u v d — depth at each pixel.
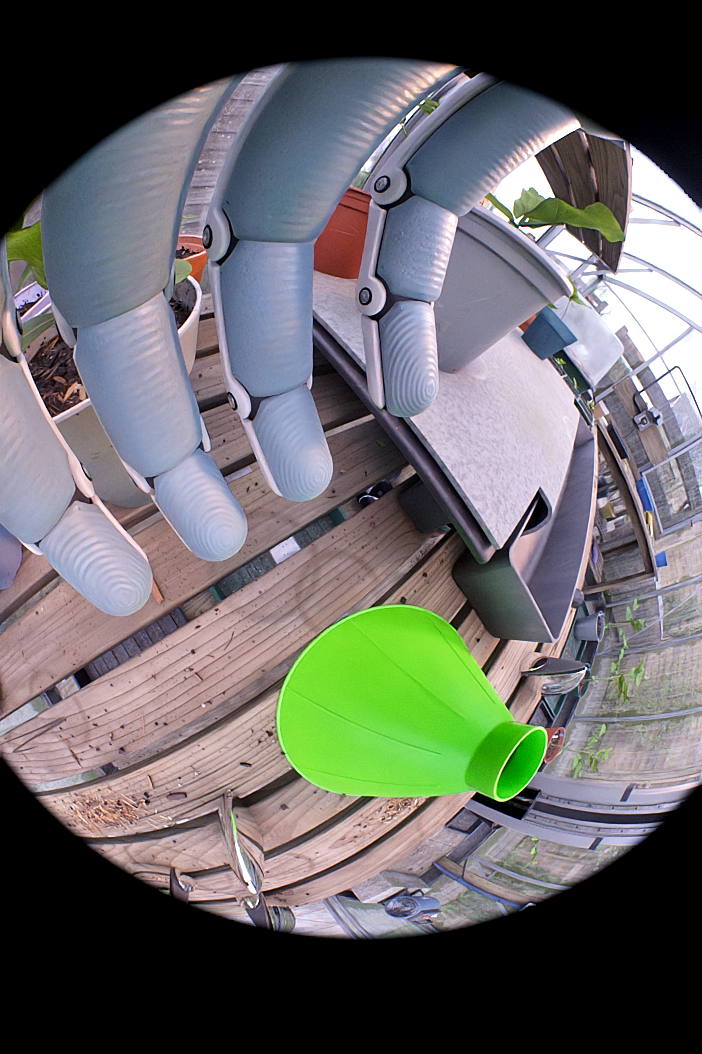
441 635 0.140
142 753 0.252
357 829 0.079
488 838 0.428
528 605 0.139
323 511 0.169
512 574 0.140
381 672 0.108
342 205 0.106
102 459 0.061
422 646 0.123
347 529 0.171
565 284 0.077
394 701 0.092
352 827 0.079
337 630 0.139
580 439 0.439
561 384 0.386
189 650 0.104
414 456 0.132
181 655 0.101
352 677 0.109
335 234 0.130
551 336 0.326
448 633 0.149
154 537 0.118
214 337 0.183
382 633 0.133
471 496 0.126
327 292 0.152
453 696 0.088
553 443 0.218
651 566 0.954
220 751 0.084
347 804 0.090
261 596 0.134
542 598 0.186
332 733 0.090
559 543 0.237
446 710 0.082
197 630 0.111
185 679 0.096
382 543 0.178
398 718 0.085
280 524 0.154
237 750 0.089
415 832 0.084
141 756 0.245
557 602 0.167
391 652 0.119
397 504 0.196
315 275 0.159
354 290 0.169
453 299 0.113
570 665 0.150
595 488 0.468
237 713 0.104
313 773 0.089
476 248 0.082
